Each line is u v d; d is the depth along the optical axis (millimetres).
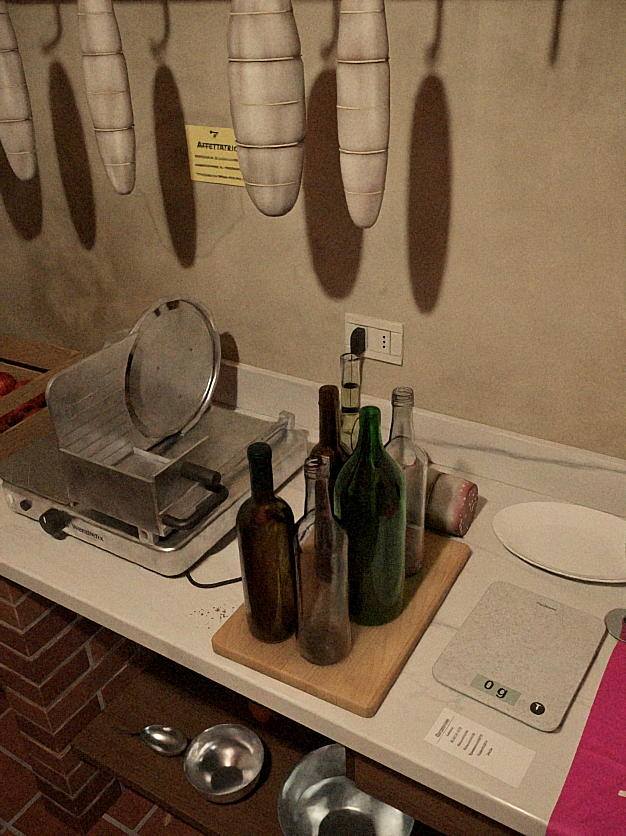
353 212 997
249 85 965
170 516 1151
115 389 1277
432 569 1196
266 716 1695
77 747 1679
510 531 1281
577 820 863
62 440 1205
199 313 1429
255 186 1039
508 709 974
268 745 1665
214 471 1153
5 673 1627
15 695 1650
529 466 1375
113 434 1299
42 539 1330
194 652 1099
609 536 1268
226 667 1074
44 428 1769
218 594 1198
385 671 1028
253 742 1613
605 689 1016
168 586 1217
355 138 940
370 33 885
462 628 1094
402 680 1042
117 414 1294
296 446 1428
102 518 1258
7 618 1501
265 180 1026
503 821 901
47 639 1560
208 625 1142
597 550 1243
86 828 1820
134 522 1176
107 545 1258
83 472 1189
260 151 1004
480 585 1193
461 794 920
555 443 1343
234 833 1500
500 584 1168
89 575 1246
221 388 1699
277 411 1640
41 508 1317
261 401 1652
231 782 1590
